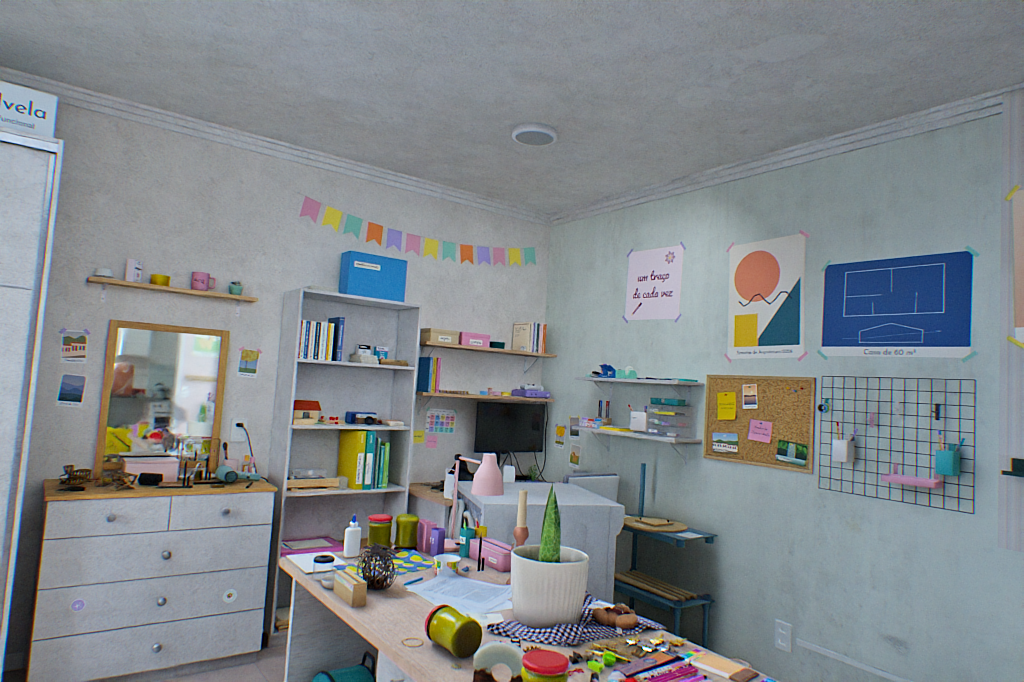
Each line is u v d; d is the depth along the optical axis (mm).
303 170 3669
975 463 2486
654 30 2235
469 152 3523
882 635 2691
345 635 2254
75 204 3035
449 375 4199
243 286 3466
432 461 4113
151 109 3171
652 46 2338
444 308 4187
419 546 2393
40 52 2681
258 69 2710
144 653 2775
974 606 2446
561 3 2113
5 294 2449
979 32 2127
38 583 2568
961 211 2605
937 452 2509
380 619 1680
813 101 2682
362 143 3490
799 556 3005
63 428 2990
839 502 2883
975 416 2501
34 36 2551
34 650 2555
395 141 3430
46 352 2959
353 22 2305
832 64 2383
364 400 3832
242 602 3011
